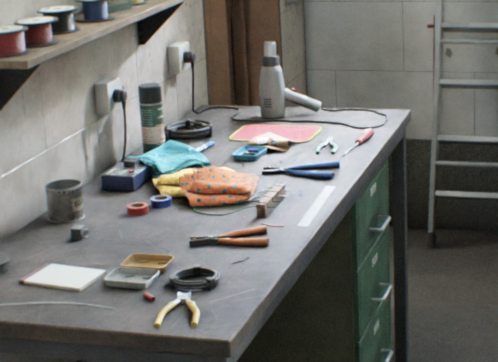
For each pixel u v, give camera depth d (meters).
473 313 4.444
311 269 3.482
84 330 2.295
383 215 3.681
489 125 5.170
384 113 3.817
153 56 3.671
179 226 2.849
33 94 2.952
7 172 2.848
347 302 3.479
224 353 2.220
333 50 5.275
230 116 3.876
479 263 4.930
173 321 2.308
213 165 3.337
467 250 5.083
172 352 2.254
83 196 3.116
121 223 2.891
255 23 4.946
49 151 3.047
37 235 2.834
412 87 5.220
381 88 5.261
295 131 3.634
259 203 2.876
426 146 5.270
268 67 3.771
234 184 3.001
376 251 3.686
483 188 5.250
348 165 3.273
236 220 2.871
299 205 2.958
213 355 2.228
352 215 3.404
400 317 4.009
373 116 3.786
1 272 2.595
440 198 5.320
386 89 5.256
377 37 5.201
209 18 4.947
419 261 4.987
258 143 3.478
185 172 3.165
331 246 3.443
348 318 3.493
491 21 5.039
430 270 4.884
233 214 2.916
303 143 3.514
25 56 2.610
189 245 2.710
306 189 3.082
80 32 2.877
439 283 4.745
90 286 2.504
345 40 5.246
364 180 3.237
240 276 2.519
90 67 3.254
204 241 2.711
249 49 4.986
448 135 5.030
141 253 2.682
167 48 3.770
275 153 3.425
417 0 5.104
